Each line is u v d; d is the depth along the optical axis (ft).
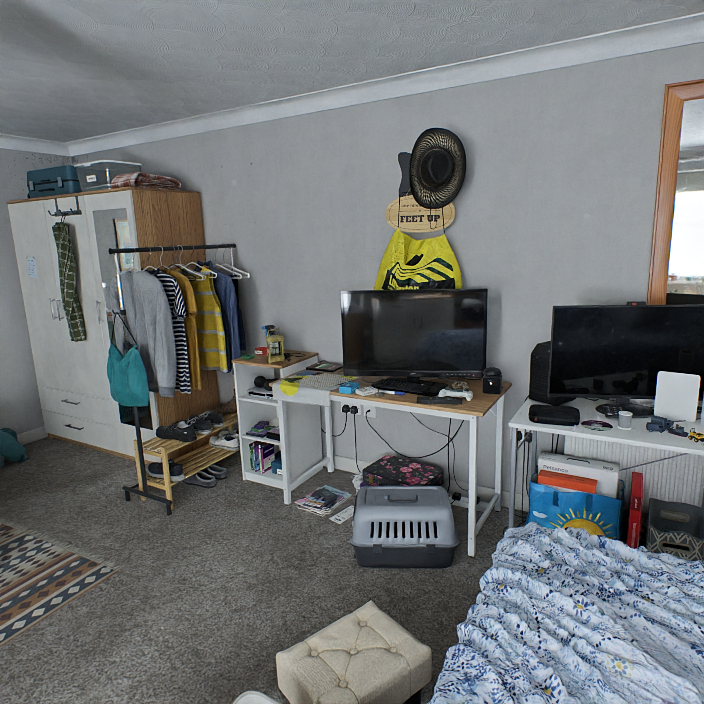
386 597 7.318
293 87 9.339
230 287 10.555
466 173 8.825
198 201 11.816
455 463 10.006
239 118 10.899
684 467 7.718
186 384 9.798
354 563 8.105
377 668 5.154
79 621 7.057
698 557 6.953
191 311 9.669
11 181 12.777
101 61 7.684
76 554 8.583
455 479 9.988
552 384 7.640
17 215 12.403
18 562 8.405
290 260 11.019
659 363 7.269
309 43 7.260
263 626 6.849
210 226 11.964
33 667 6.310
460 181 8.508
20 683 6.084
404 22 6.656
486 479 9.747
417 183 8.599
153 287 9.182
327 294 10.719
